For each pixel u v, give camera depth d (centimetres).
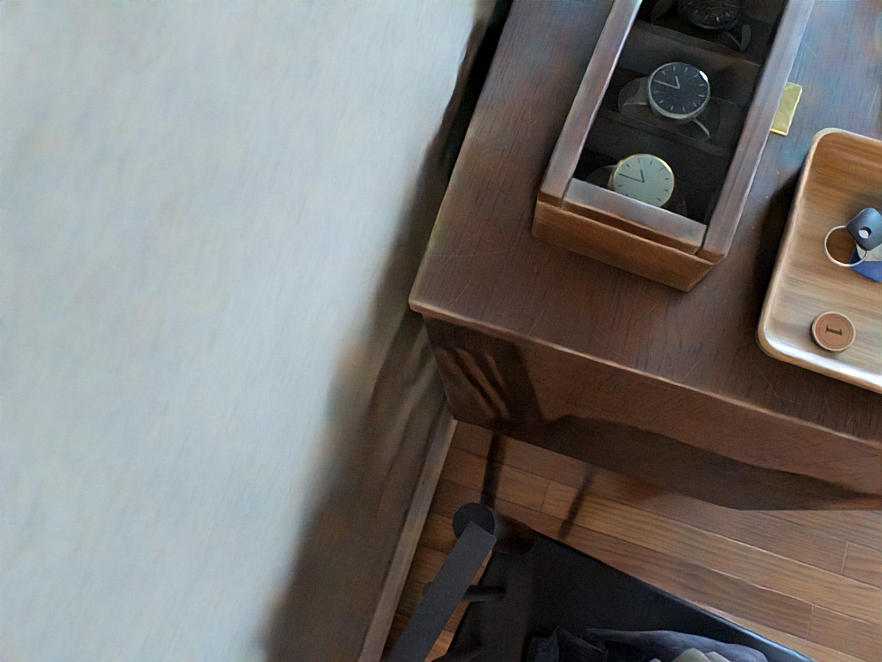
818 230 46.3
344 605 76.5
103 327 18.7
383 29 33.0
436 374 94.6
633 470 105.1
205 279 23.4
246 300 27.2
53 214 15.7
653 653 72.7
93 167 16.5
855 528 123.6
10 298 15.2
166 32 17.6
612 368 46.3
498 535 47.1
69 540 20.2
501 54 50.7
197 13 18.6
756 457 65.6
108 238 17.8
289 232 29.3
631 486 127.0
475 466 129.1
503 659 79.5
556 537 125.7
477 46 55.3
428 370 85.4
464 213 48.2
